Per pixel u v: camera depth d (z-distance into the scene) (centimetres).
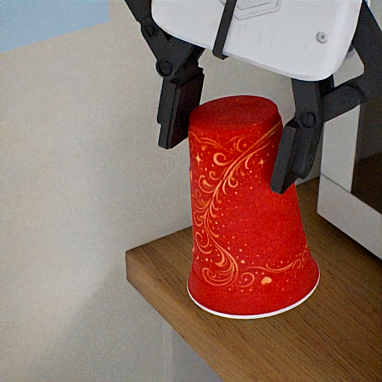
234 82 82.3
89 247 81.5
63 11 68.2
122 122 76.9
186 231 87.0
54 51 69.5
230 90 82.5
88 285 83.7
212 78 80.5
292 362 71.2
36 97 70.5
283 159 43.5
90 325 86.4
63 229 78.6
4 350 81.3
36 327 82.3
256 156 45.1
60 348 85.4
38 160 73.6
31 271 78.7
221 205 46.2
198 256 49.3
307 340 73.4
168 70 45.0
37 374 85.3
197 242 48.9
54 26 68.4
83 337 86.6
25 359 83.4
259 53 40.5
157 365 95.2
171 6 41.8
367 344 72.9
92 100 73.9
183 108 46.3
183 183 84.6
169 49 44.4
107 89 74.3
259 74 83.7
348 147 79.5
